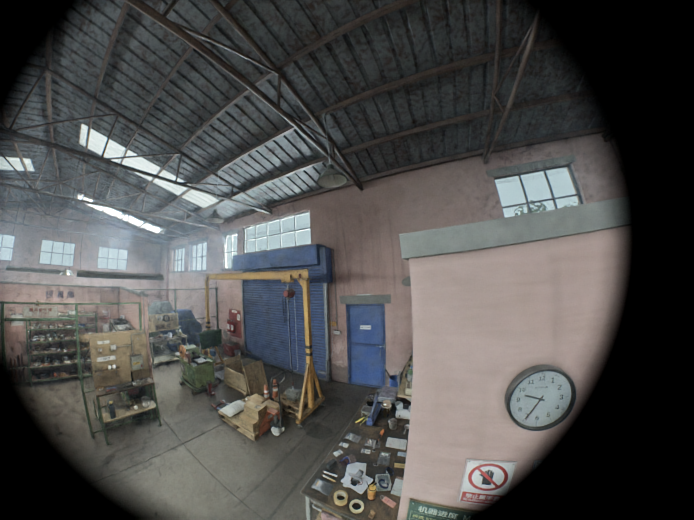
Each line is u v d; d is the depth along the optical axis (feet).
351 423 6.197
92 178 16.188
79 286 11.964
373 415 6.227
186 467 5.376
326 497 3.097
